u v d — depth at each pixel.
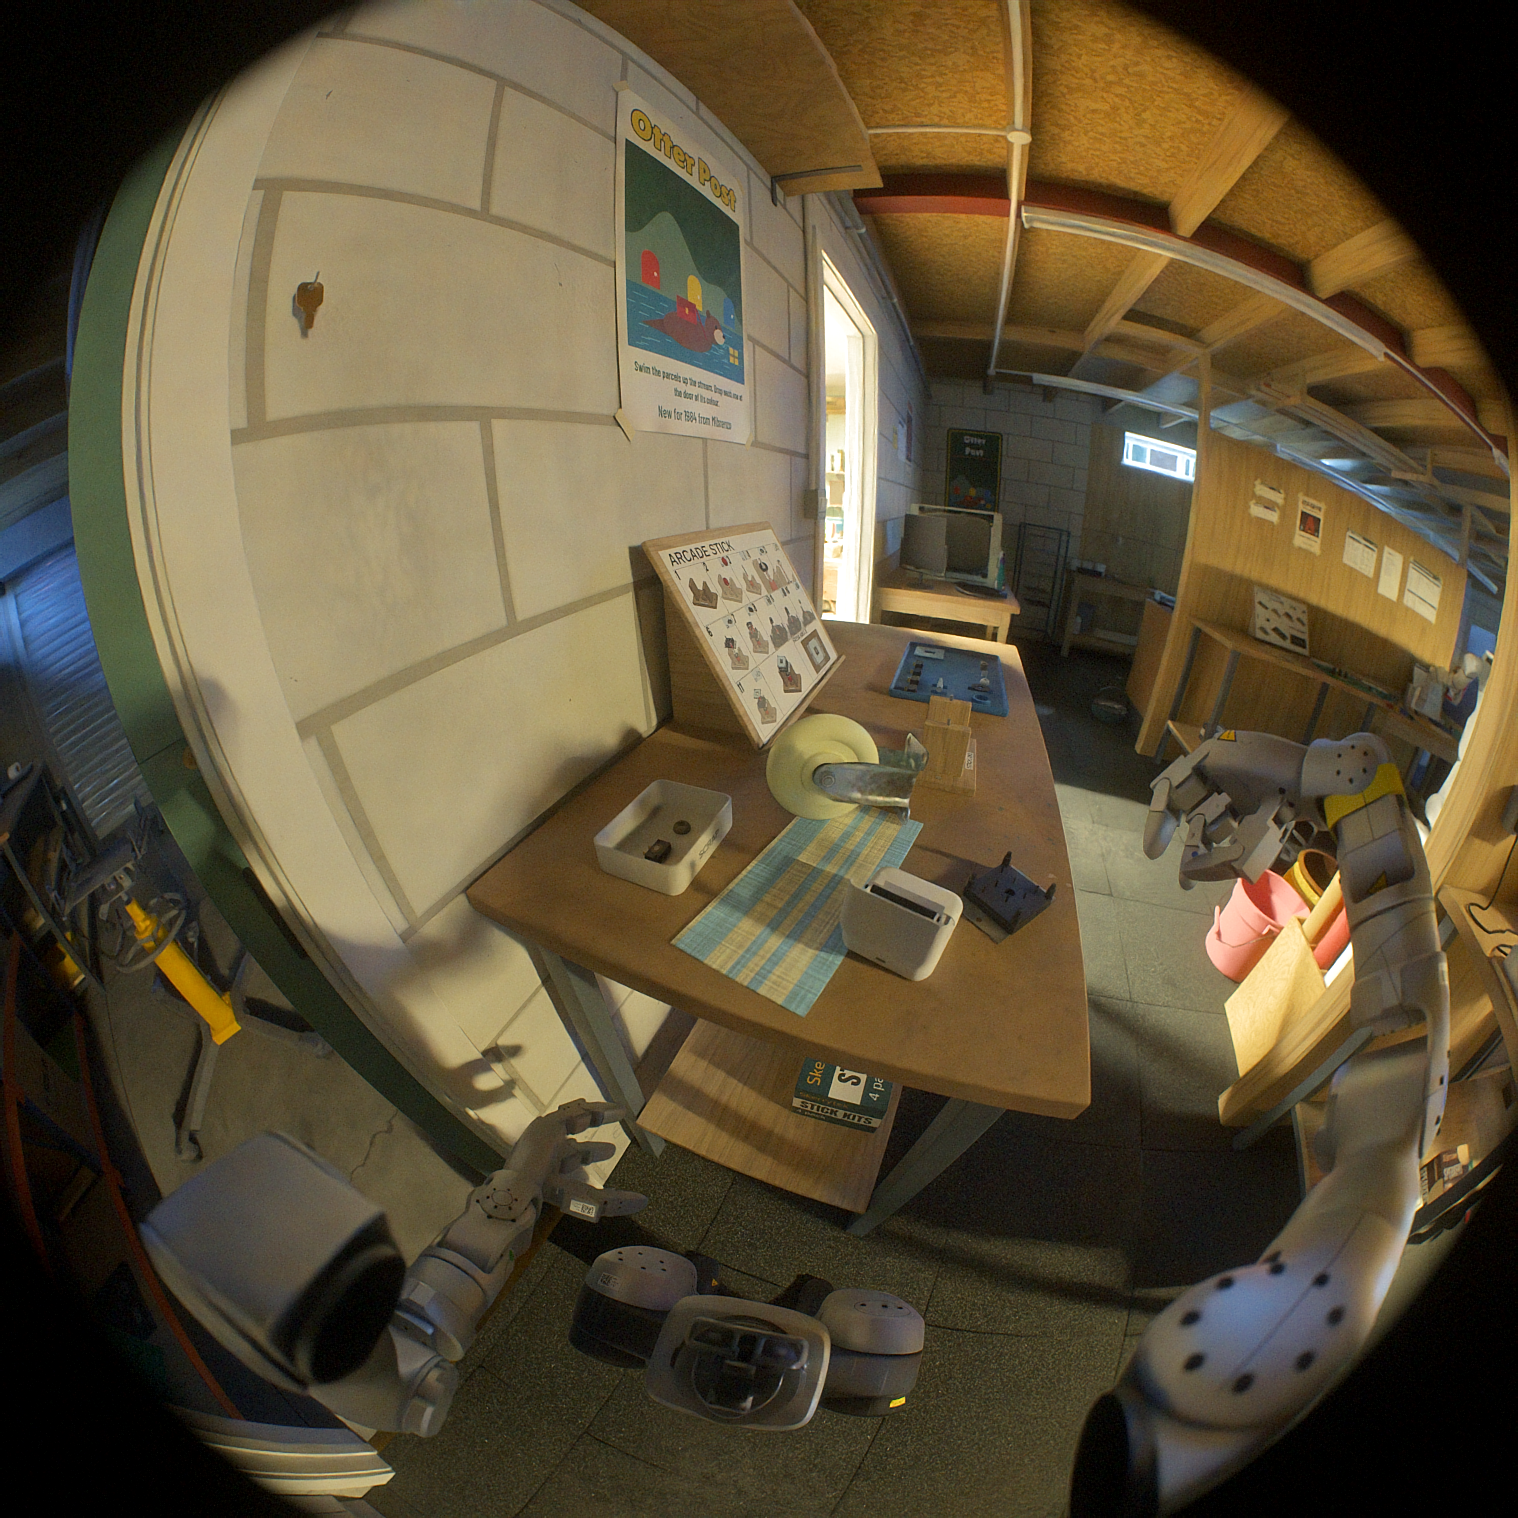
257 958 0.349
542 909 0.449
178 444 0.132
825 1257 0.725
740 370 0.755
